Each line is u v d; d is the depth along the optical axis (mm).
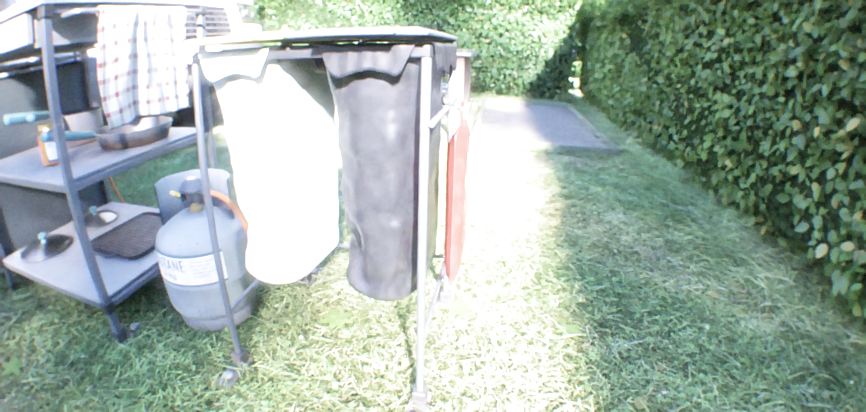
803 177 1002
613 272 1187
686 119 2032
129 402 623
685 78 2011
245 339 863
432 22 4734
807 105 994
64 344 722
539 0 4330
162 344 788
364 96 588
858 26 734
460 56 2587
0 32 543
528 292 1094
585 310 986
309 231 764
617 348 837
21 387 560
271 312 969
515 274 1178
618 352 838
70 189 641
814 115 939
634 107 2785
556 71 4640
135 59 730
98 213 1126
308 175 734
